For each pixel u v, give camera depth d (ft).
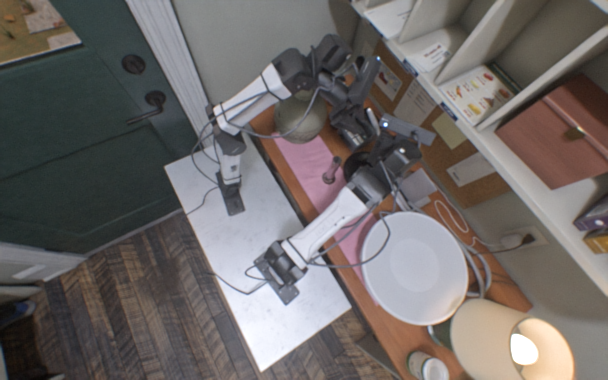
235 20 2.506
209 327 4.798
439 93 1.993
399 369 2.674
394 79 3.258
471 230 3.315
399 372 2.674
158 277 5.013
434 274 2.553
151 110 2.905
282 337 2.815
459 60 1.809
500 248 3.096
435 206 3.387
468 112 1.935
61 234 3.996
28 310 4.520
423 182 3.085
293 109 3.055
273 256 1.659
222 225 3.186
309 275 3.075
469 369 2.086
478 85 2.047
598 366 2.692
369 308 2.858
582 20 1.669
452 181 3.195
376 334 2.784
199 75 2.827
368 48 3.470
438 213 3.355
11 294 4.312
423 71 2.050
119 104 2.638
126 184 3.849
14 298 4.482
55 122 2.450
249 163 3.523
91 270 4.945
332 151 3.533
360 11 2.300
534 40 1.922
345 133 3.437
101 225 4.436
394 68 3.181
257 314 2.871
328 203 3.253
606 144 1.428
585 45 1.222
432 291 2.488
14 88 2.044
